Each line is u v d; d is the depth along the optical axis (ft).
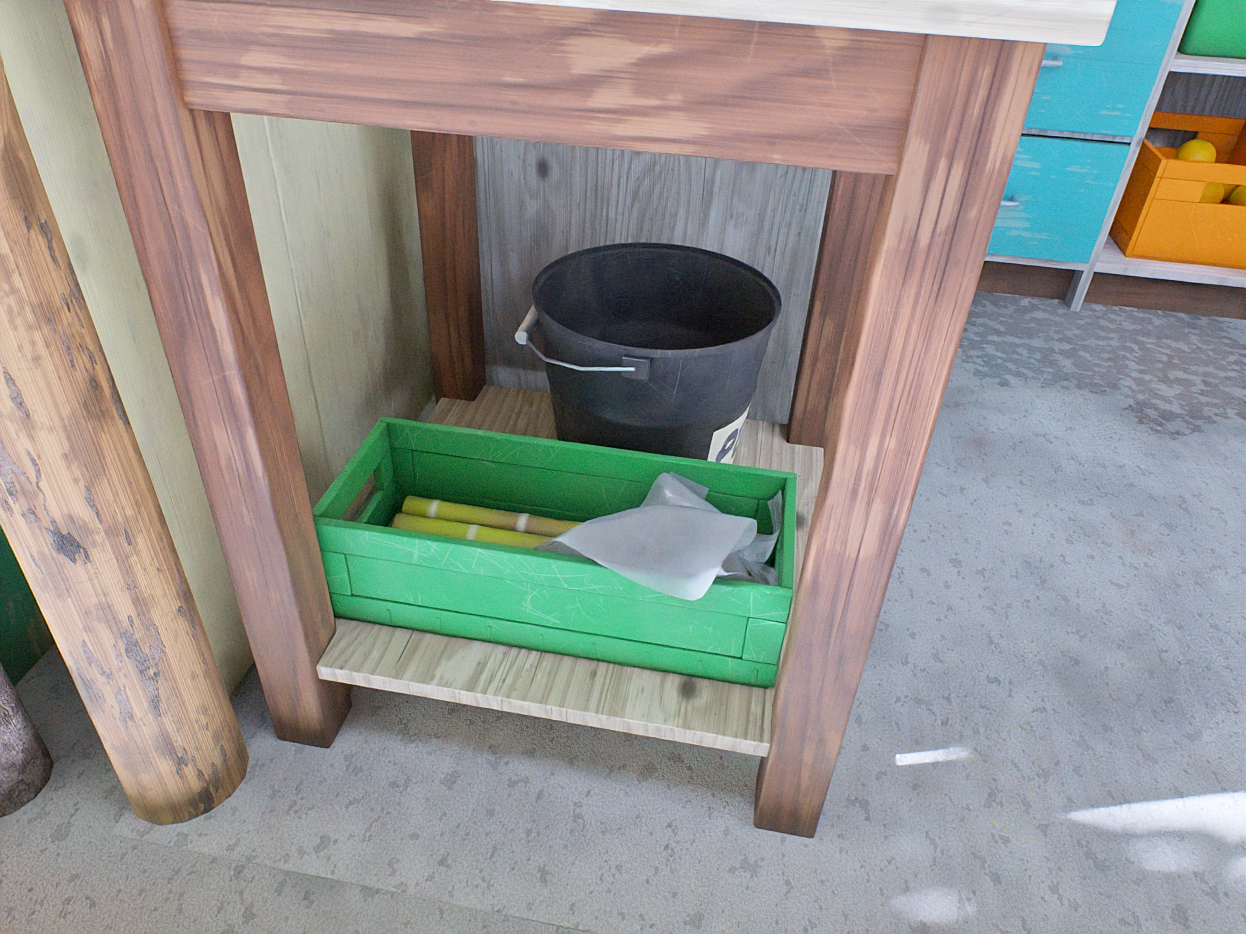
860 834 2.895
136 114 1.862
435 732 3.147
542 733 3.162
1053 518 4.275
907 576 3.902
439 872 2.735
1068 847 2.887
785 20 1.491
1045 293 6.286
